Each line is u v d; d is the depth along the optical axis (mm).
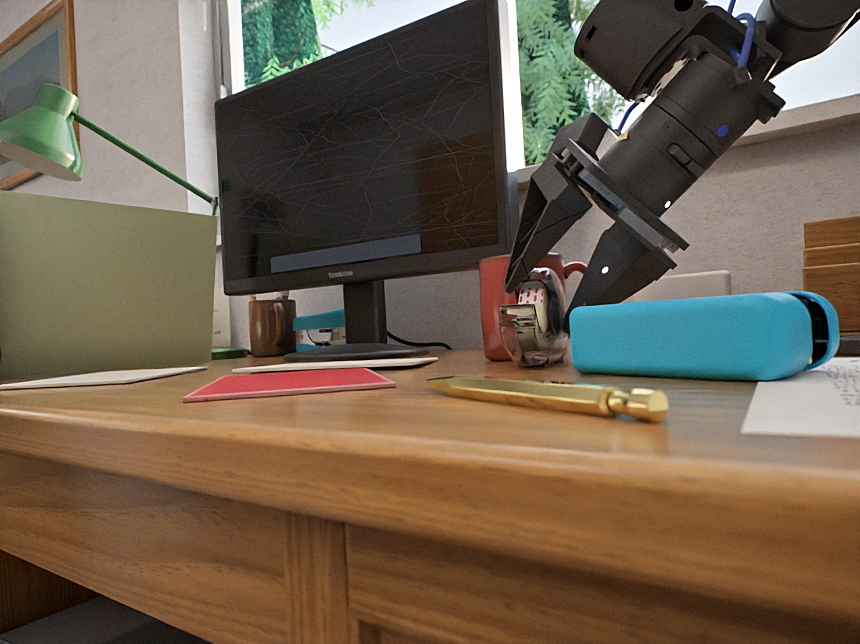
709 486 127
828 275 505
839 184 628
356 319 802
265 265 849
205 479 232
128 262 761
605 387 199
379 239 734
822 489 115
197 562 284
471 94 659
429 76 689
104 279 742
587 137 479
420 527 172
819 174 638
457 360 583
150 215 774
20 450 334
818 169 638
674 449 145
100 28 1524
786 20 378
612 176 413
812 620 133
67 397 387
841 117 598
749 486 122
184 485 242
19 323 680
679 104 389
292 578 233
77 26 1596
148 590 311
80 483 352
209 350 863
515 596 176
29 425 326
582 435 168
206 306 850
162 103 1367
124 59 1459
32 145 867
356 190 753
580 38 417
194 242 824
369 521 184
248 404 291
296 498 202
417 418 217
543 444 159
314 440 197
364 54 742
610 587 160
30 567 926
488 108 648
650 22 391
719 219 695
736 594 124
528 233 451
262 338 972
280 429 212
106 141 1519
